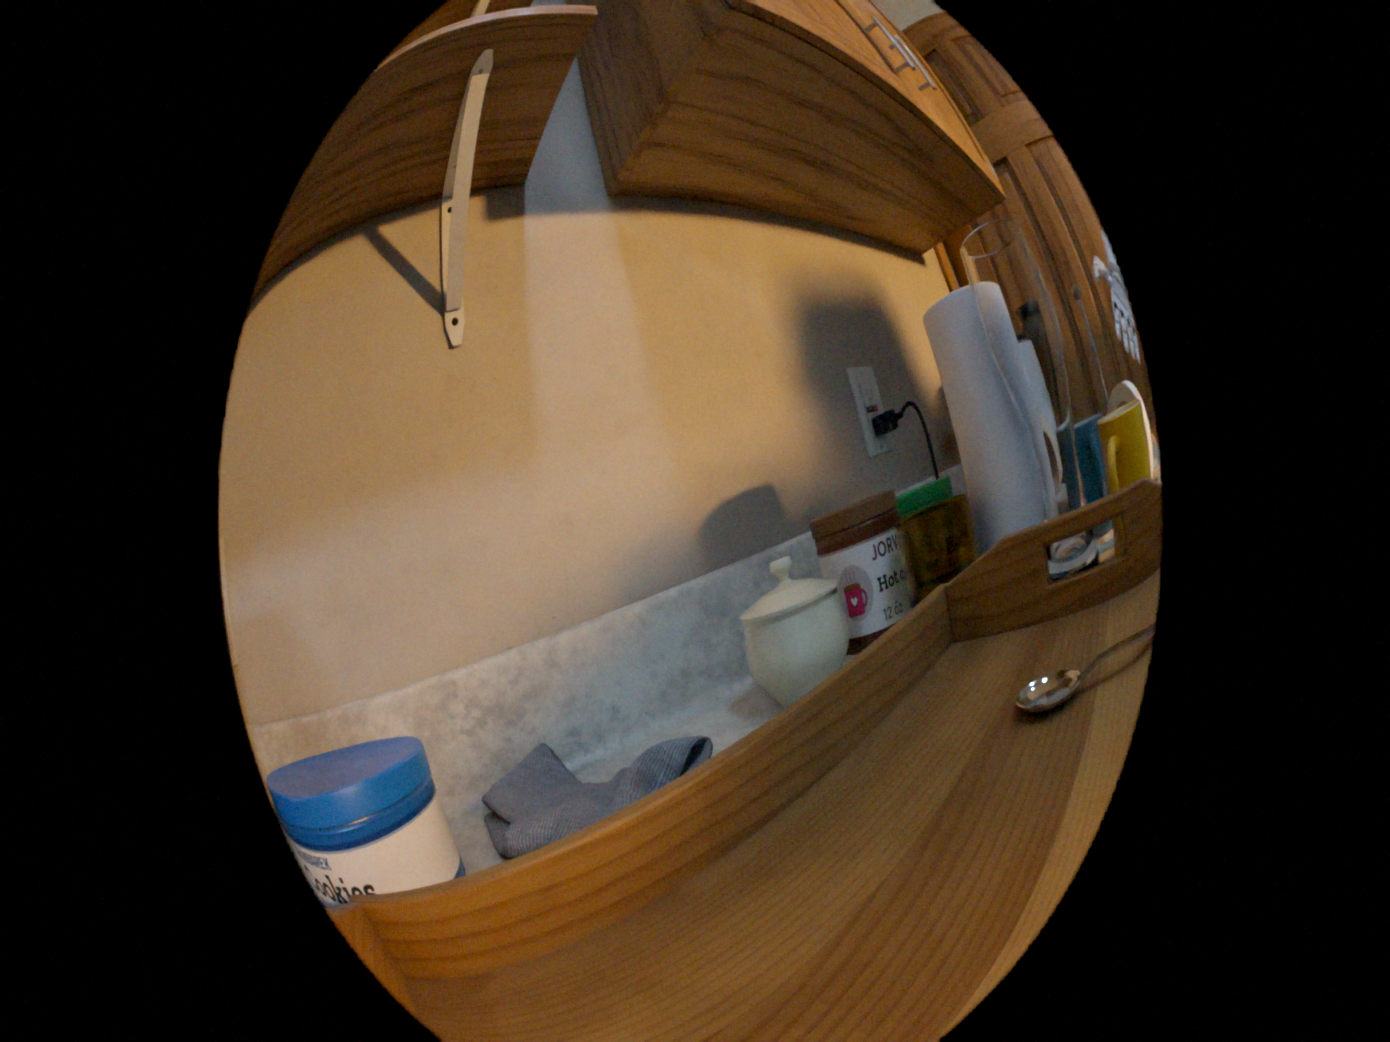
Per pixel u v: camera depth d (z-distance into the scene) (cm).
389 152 32.4
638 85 45.9
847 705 25.5
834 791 21.8
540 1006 11.5
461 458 43.5
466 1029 8.8
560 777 37.7
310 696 31.2
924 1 86.9
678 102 44.1
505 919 14.5
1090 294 66.9
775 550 57.8
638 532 51.8
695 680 50.0
